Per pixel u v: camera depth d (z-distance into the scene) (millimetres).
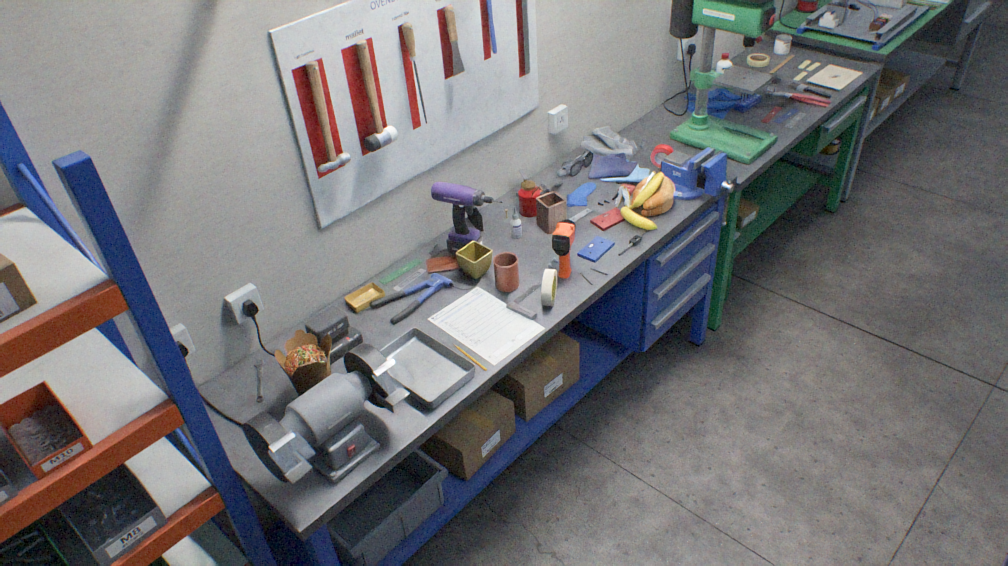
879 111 4556
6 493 1424
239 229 2106
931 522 2672
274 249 2221
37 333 1327
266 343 2340
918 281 3658
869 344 3353
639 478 2881
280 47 1966
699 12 2912
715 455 2942
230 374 2220
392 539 2476
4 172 1597
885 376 3204
